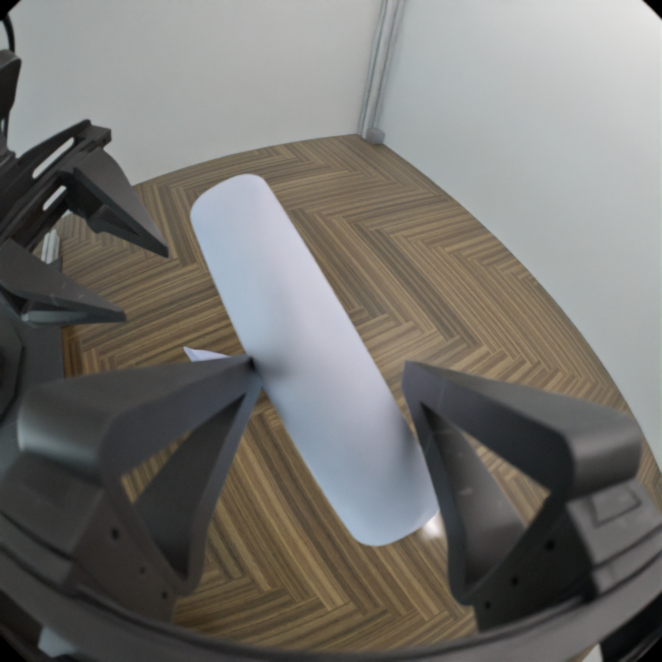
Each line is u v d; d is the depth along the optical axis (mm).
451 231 646
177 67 471
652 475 372
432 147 705
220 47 481
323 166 729
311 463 90
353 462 84
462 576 55
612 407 454
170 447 359
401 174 752
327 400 86
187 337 445
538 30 306
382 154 803
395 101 725
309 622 262
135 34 349
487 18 373
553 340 522
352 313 500
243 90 601
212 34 444
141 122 530
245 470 359
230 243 98
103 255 513
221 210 104
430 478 82
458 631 255
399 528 87
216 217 104
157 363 417
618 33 164
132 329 440
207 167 691
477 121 559
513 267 614
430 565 312
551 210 510
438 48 522
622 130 295
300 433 89
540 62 355
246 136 710
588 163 392
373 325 492
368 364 95
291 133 767
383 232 613
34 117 339
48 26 184
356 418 86
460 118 592
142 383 52
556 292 571
